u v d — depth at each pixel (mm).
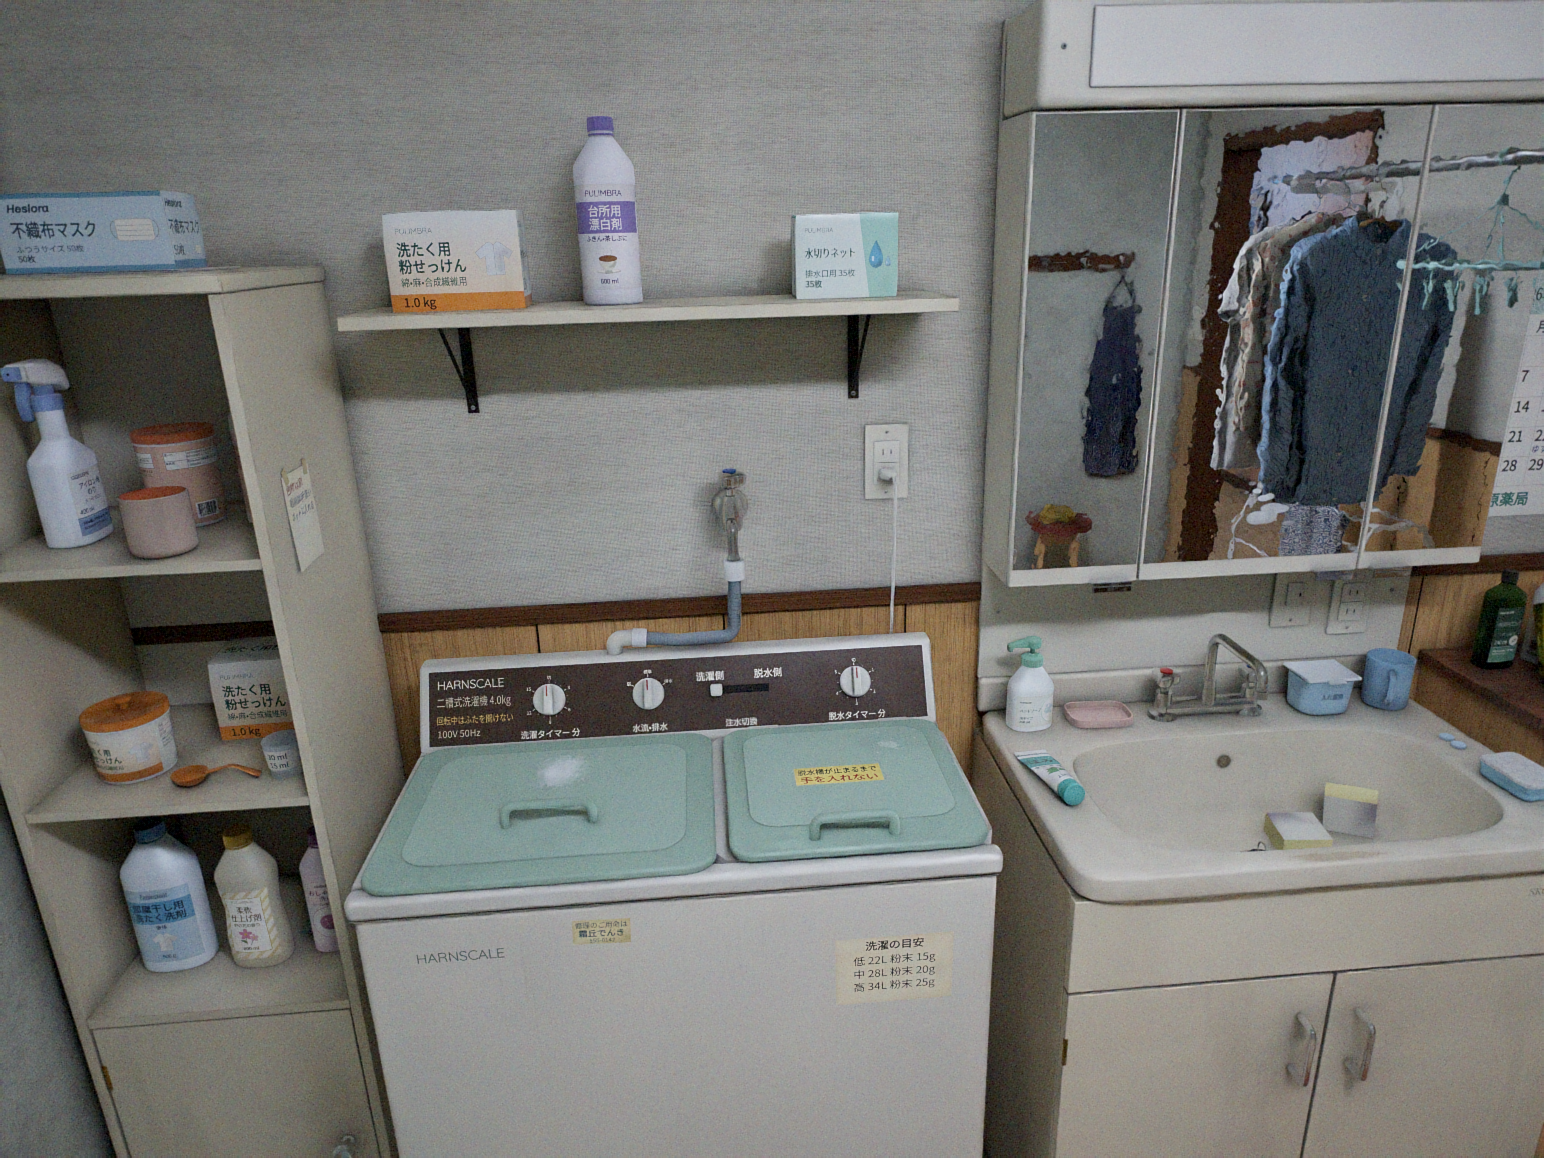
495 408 1583
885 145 1509
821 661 1639
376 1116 1571
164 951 1551
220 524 1446
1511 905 1421
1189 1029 1442
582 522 1653
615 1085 1353
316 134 1439
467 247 1361
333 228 1480
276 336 1322
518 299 1391
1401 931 1418
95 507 1373
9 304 1385
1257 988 1429
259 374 1265
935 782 1419
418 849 1299
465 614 1675
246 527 1426
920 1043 1376
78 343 1492
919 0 1451
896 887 1291
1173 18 1315
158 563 1272
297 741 1361
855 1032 1360
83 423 1529
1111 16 1308
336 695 1467
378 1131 1581
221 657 1535
